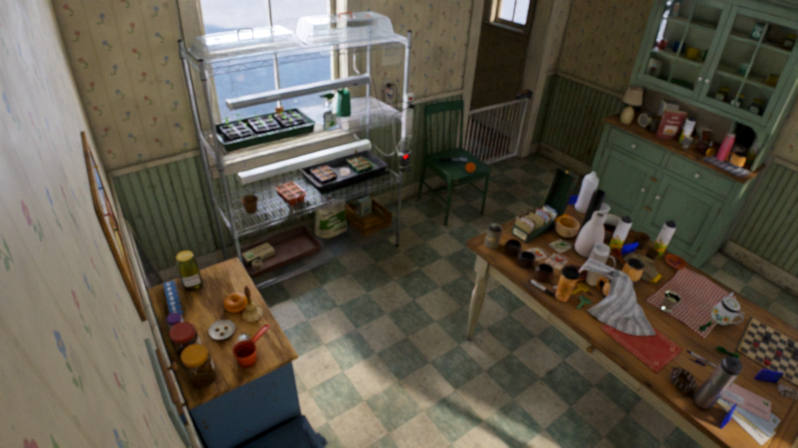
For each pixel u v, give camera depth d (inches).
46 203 18.85
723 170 115.41
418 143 147.46
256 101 93.50
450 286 122.61
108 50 82.77
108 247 41.93
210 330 66.42
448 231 143.26
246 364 61.40
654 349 69.62
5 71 17.90
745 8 103.85
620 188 145.63
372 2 112.01
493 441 86.25
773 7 98.51
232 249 124.31
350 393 94.04
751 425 57.96
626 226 86.38
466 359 102.72
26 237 13.64
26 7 32.00
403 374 98.66
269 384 64.86
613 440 86.55
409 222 146.34
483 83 207.01
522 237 91.93
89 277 24.01
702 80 118.85
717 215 121.17
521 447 85.29
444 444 85.46
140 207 102.57
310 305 114.43
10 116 16.60
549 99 179.11
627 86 150.53
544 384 97.63
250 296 67.83
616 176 145.52
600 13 149.72
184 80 94.74
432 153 148.48
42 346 11.34
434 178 160.78
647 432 87.93
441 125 149.60
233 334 66.74
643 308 77.54
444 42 132.61
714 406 60.96
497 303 117.98
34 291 12.49
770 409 59.79
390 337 107.16
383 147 139.25
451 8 127.60
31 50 28.73
